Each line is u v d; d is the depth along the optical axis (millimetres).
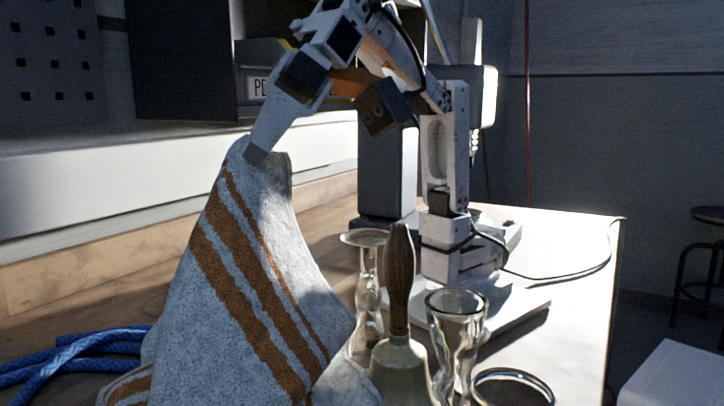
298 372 350
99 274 654
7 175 515
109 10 649
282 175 398
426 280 643
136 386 359
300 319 374
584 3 2512
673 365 1388
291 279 383
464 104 500
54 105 585
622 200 2610
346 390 402
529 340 510
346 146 1135
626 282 2682
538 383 430
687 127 2404
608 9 2466
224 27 580
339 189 1191
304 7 994
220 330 331
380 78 421
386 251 363
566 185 2732
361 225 843
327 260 753
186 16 606
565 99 2646
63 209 571
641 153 2523
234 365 328
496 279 607
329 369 440
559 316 564
